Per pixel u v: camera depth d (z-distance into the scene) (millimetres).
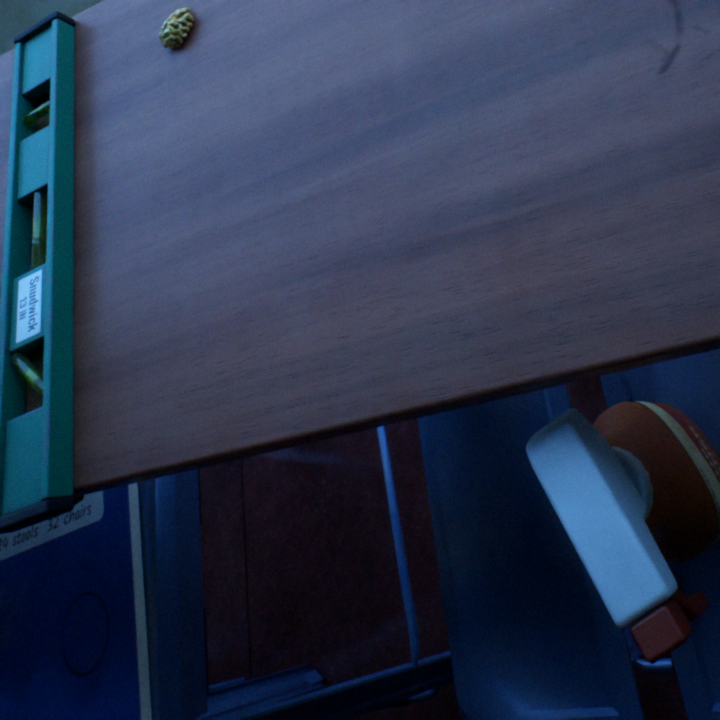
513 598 576
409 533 1348
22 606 766
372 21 463
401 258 390
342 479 1445
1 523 423
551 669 547
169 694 686
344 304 396
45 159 540
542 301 347
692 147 342
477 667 568
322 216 424
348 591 1359
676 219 333
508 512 601
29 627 752
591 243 347
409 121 421
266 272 427
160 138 513
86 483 430
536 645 558
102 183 523
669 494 407
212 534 1530
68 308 485
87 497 780
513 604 575
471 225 379
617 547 326
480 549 601
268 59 493
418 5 450
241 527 1506
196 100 510
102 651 704
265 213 444
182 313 445
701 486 439
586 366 327
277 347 405
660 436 449
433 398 354
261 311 419
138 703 668
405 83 432
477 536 606
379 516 1385
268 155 461
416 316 374
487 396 346
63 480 429
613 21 385
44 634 741
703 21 362
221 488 1561
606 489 337
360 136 433
